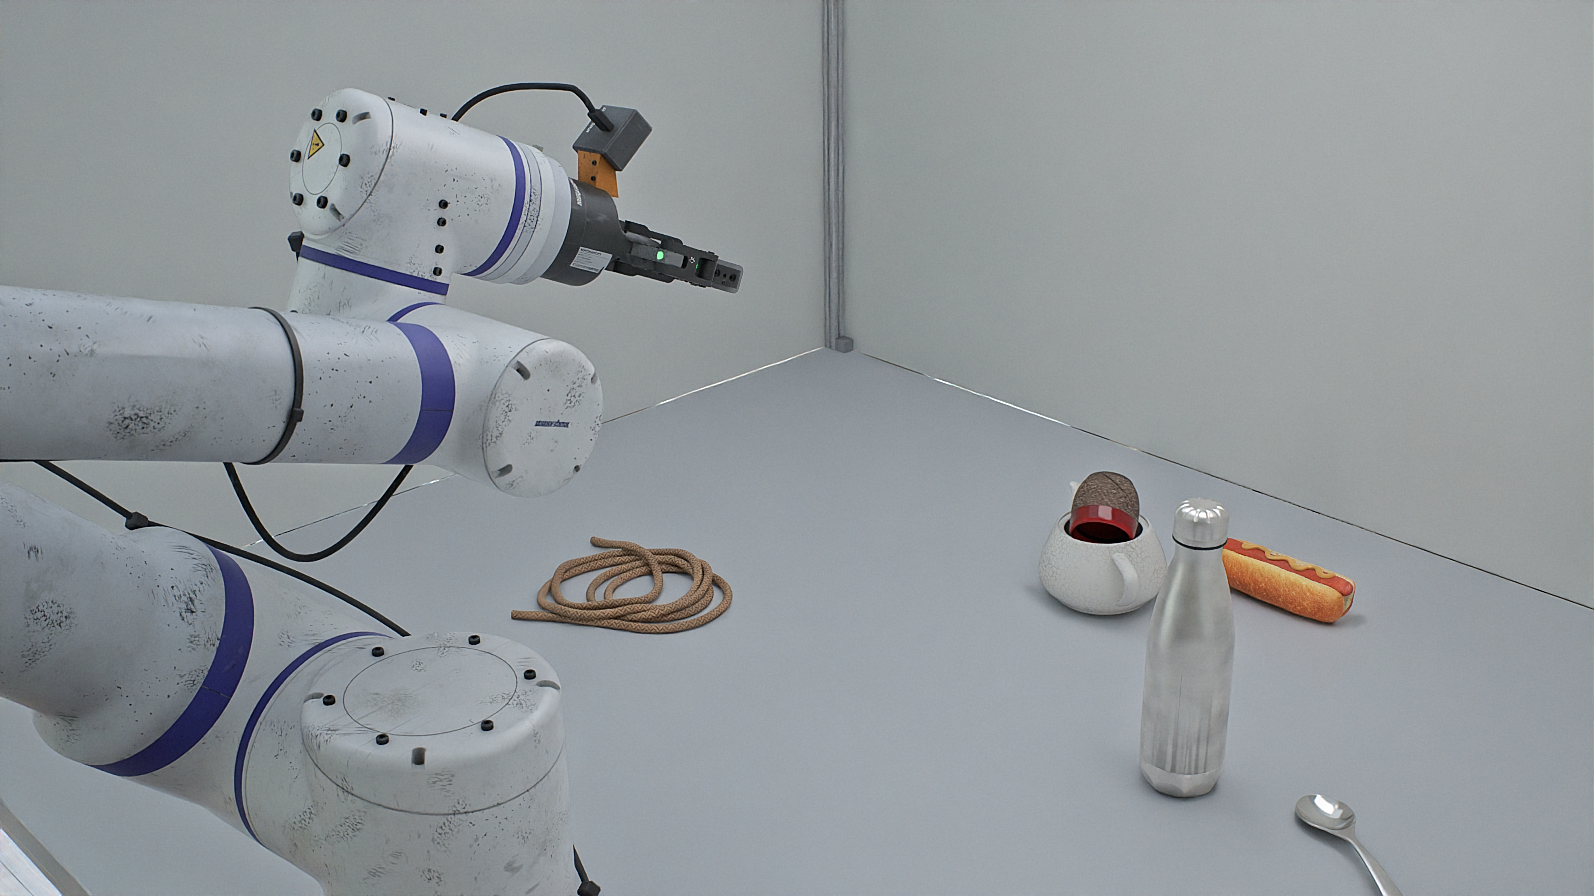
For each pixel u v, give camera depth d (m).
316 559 1.152
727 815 1.539
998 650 1.786
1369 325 1.943
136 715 1.109
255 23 1.854
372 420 1.040
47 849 1.510
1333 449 2.021
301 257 1.207
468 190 1.207
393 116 1.178
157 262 1.855
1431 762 1.597
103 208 1.800
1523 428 1.846
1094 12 2.092
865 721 1.671
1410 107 1.838
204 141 1.853
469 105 1.292
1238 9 1.952
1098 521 1.810
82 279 1.806
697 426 2.316
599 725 1.671
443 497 2.130
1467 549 1.933
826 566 1.956
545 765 1.098
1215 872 1.458
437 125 1.206
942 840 1.502
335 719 1.085
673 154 2.284
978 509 2.080
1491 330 1.842
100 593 1.080
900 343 2.487
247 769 1.145
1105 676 1.738
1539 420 1.831
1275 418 2.067
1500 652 1.769
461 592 1.913
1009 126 2.234
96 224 1.800
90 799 1.573
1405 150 1.856
